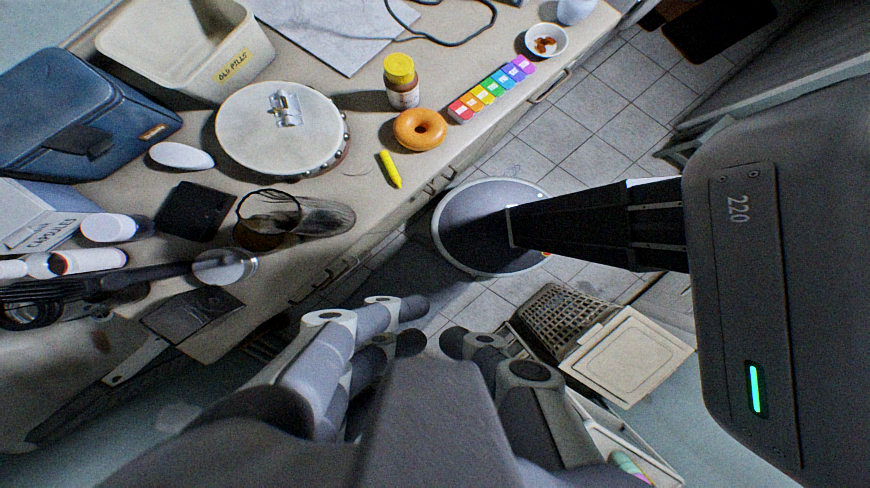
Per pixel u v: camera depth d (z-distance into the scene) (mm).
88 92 340
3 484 524
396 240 1359
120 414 722
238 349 1042
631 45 1388
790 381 121
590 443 77
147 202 459
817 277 109
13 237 381
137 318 464
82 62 343
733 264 137
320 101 419
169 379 874
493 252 1119
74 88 341
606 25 490
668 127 1412
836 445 110
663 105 1407
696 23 1388
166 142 428
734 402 145
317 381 67
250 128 415
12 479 535
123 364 542
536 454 70
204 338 471
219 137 413
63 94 340
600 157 1399
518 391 100
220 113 412
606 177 1404
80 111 343
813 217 107
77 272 391
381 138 476
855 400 104
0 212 374
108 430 680
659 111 1407
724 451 699
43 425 540
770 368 127
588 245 590
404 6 464
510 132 1372
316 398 64
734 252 135
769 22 1416
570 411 91
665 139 1414
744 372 139
